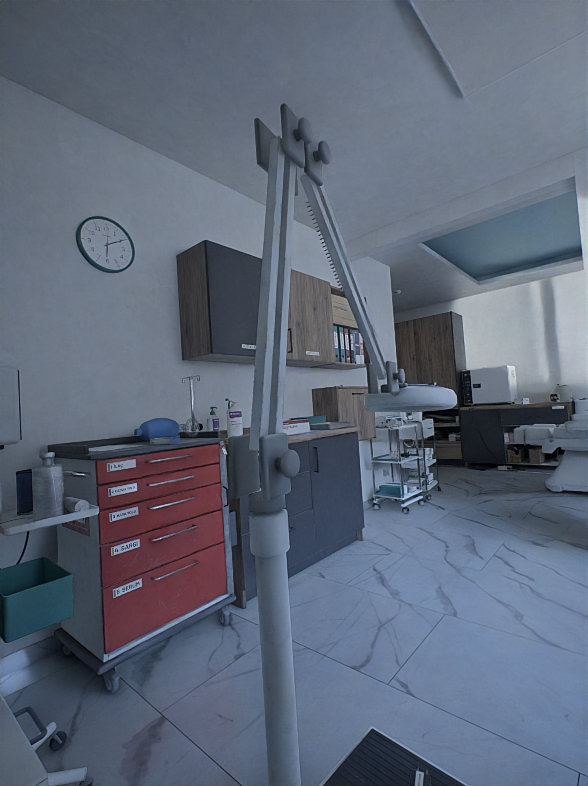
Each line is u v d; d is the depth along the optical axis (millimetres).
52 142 1987
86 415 2012
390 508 3918
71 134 2061
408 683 1473
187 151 2455
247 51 1801
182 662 1689
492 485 4624
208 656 1718
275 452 388
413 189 3071
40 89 1931
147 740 1292
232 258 2429
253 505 385
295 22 1681
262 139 487
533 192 2911
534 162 2819
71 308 1996
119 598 1554
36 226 1904
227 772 1159
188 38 1720
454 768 1123
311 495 2578
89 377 2037
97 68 1837
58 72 1844
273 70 1911
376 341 712
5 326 1778
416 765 907
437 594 2130
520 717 1284
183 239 2543
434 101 2178
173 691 1514
